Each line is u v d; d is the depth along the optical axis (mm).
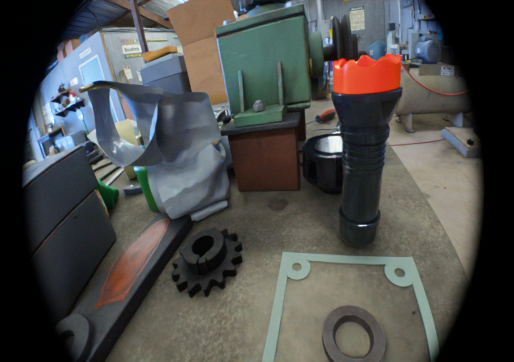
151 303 200
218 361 147
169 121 257
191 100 280
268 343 151
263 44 274
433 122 2568
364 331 143
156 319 185
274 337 153
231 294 194
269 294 186
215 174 281
